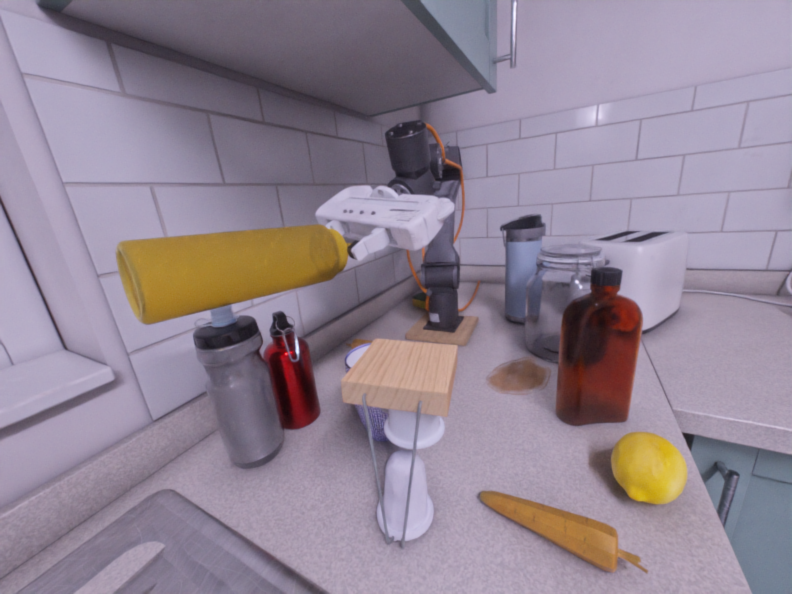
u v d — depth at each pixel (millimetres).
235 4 334
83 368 366
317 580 276
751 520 479
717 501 486
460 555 285
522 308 740
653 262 603
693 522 295
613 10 788
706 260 841
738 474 429
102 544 322
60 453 344
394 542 301
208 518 338
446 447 409
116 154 364
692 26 735
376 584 269
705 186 800
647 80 797
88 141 343
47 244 349
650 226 875
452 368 282
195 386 460
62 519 336
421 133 408
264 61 466
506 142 980
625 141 847
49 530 327
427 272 706
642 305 622
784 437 394
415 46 462
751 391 460
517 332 717
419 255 1128
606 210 912
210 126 456
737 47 713
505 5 886
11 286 389
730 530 490
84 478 349
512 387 519
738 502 473
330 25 389
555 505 322
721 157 771
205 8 336
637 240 696
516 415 455
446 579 268
